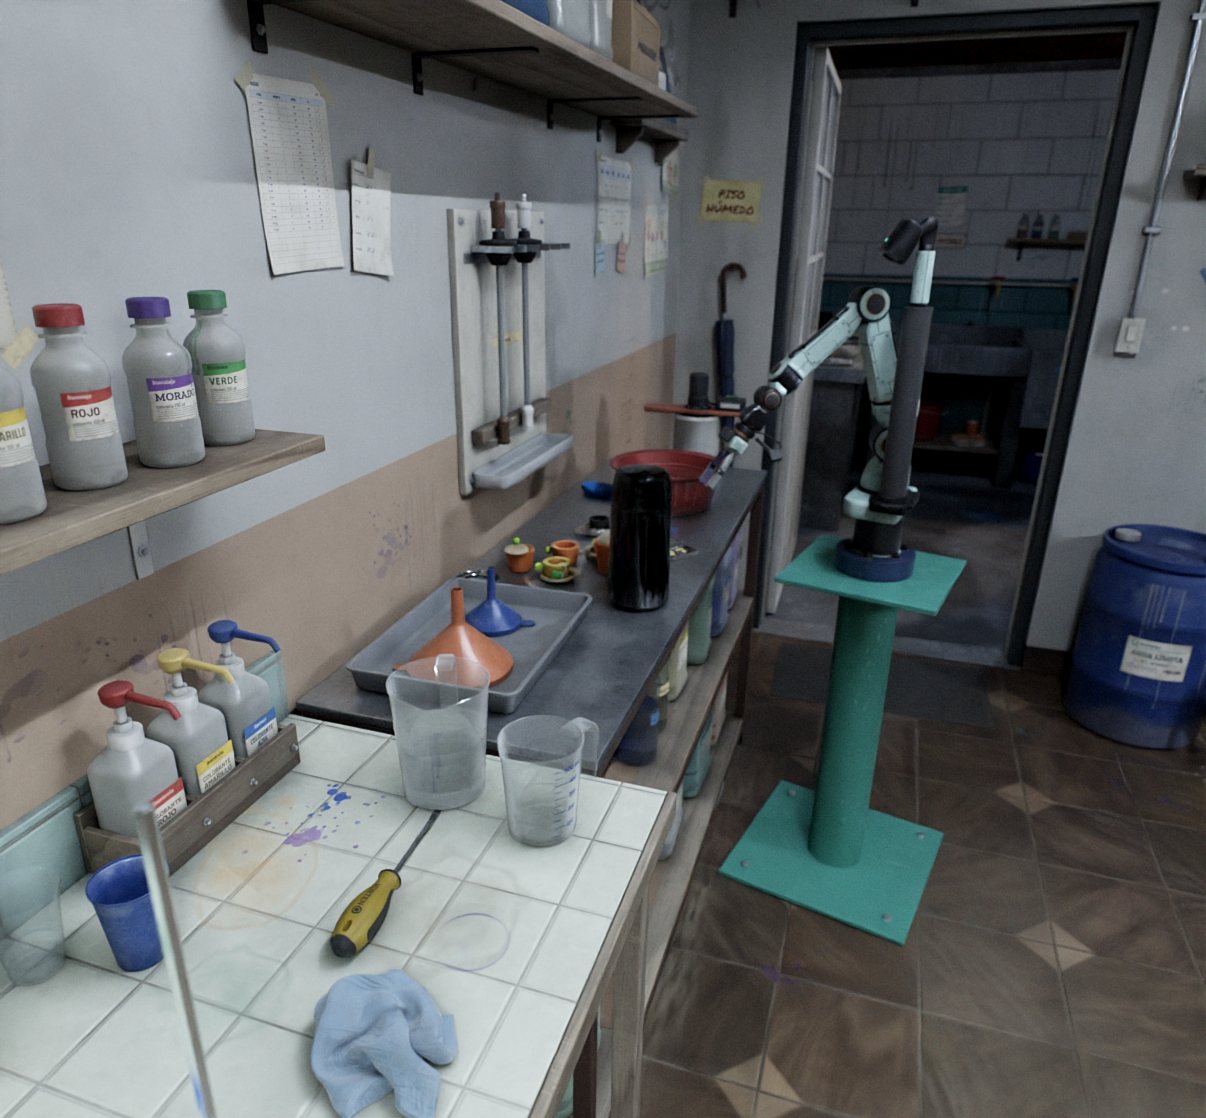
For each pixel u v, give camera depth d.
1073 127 5.183
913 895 2.110
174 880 0.929
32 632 0.856
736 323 3.120
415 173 1.405
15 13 0.765
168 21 0.918
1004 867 2.226
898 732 2.814
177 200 0.958
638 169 2.524
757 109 2.868
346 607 1.372
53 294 0.832
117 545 0.939
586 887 0.925
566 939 0.858
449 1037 0.750
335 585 1.336
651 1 2.446
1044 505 3.028
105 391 0.755
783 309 3.082
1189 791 2.533
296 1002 0.786
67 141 0.826
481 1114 0.689
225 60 0.998
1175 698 2.651
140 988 0.799
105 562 0.927
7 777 0.850
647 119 2.260
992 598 3.832
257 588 1.165
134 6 0.877
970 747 2.737
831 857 2.192
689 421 2.285
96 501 0.736
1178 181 2.581
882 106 5.456
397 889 0.920
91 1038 0.750
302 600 1.262
